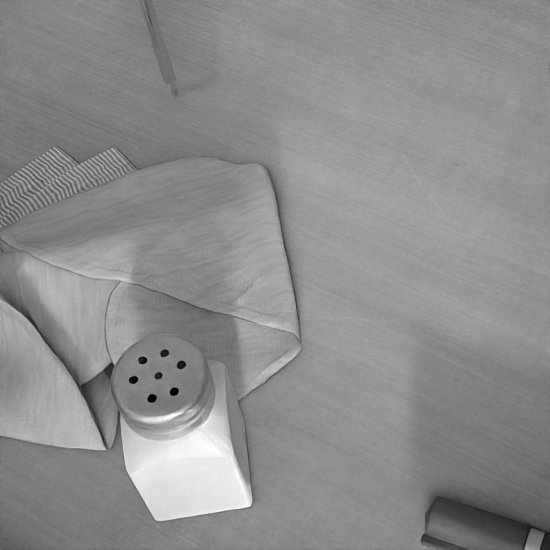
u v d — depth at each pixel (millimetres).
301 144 682
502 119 675
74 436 589
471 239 634
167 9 753
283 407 592
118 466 585
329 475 570
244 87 710
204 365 502
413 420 581
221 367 541
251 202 647
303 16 737
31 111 719
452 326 606
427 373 594
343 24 729
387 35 720
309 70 712
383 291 622
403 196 654
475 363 594
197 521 565
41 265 630
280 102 701
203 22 743
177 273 629
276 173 672
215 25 741
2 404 592
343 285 627
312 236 646
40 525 573
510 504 552
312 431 584
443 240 635
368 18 729
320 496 565
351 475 569
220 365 542
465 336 603
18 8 769
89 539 566
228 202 650
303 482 570
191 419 500
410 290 621
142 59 732
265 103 702
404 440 575
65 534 569
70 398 591
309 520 559
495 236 633
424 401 585
